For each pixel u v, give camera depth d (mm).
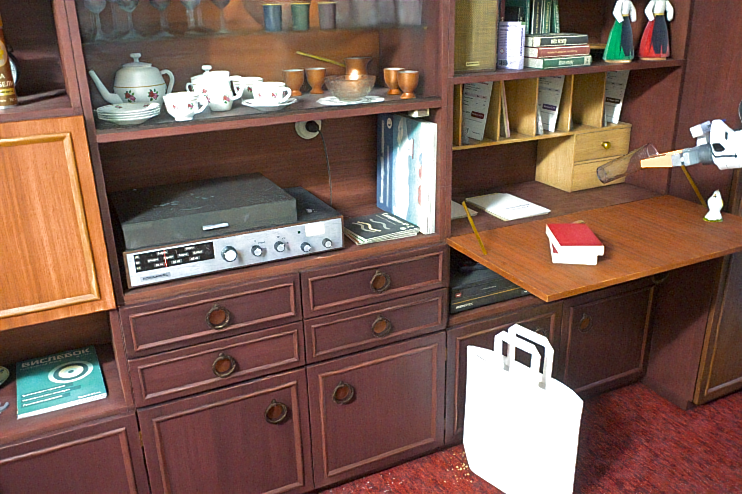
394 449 2061
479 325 2054
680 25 2094
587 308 2247
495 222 2034
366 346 1889
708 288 2197
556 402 1776
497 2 1815
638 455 2159
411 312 1921
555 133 2211
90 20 1667
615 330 2349
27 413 1603
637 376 2490
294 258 1755
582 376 2348
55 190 1400
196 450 1751
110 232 1497
